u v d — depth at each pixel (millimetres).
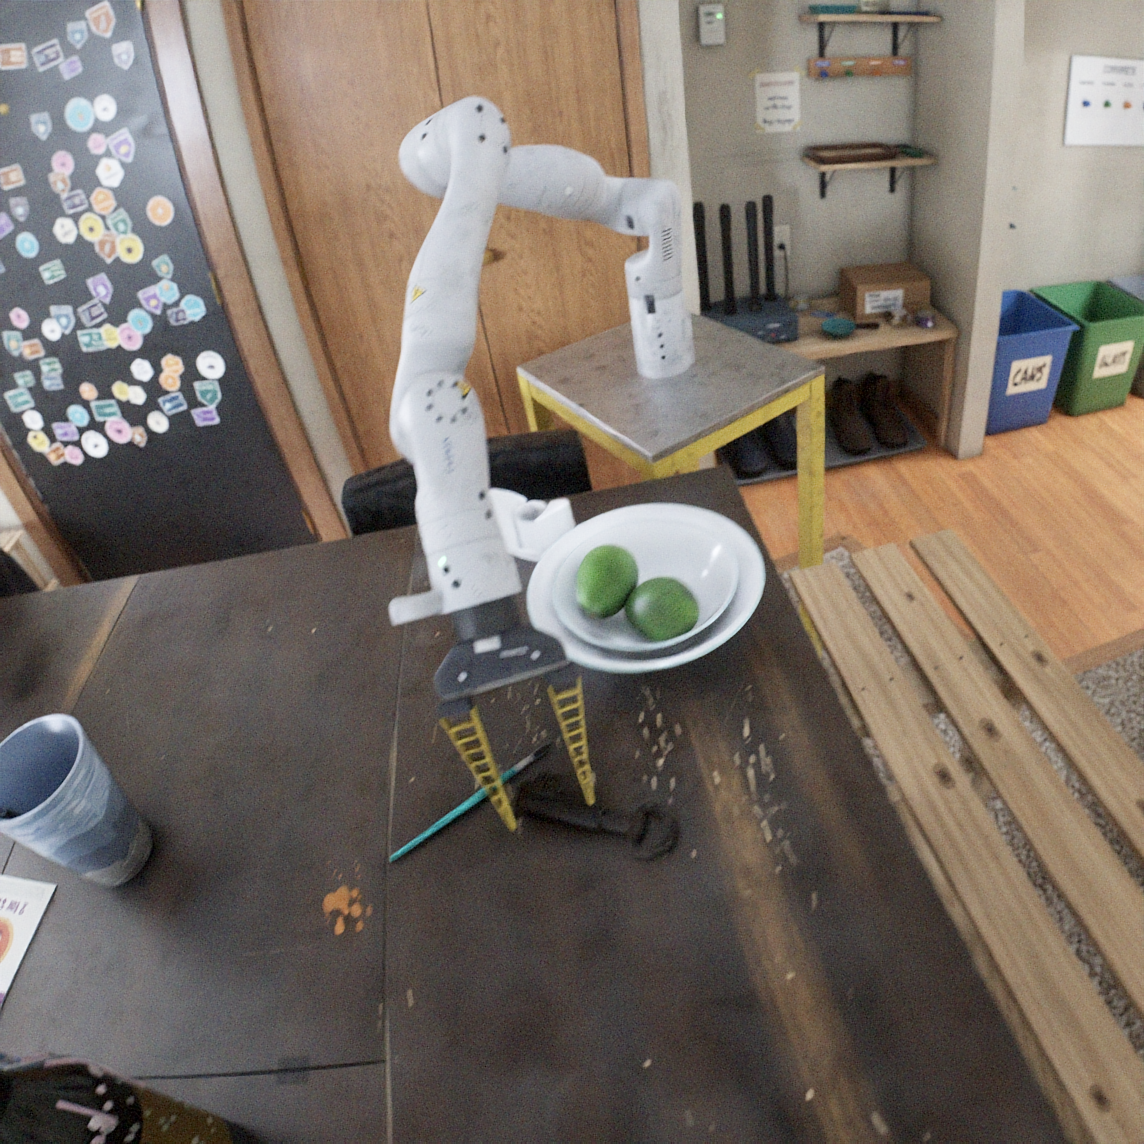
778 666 729
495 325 1872
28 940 379
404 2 1415
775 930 486
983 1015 416
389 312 1760
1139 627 1853
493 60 1546
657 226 1075
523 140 1662
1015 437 2722
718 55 2150
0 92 1143
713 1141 347
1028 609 1950
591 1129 350
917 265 2651
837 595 1208
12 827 358
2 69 1122
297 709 655
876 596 1204
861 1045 404
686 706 686
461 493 573
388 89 1499
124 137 1318
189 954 413
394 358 1823
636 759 631
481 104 689
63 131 1250
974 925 713
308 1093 342
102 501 1706
